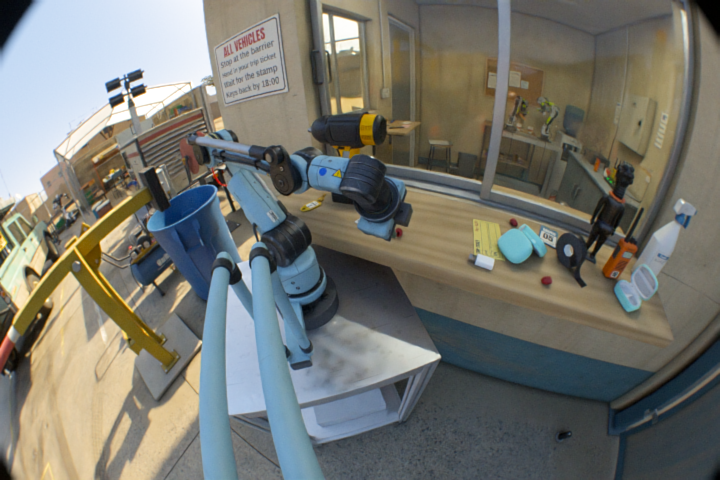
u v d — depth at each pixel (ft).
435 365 1.626
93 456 1.603
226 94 2.554
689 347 0.977
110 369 3.677
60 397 2.220
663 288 1.226
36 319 4.104
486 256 1.549
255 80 2.246
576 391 2.954
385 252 1.725
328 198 2.380
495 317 2.907
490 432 3.052
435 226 1.918
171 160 7.179
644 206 1.305
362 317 1.854
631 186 3.495
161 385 3.625
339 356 1.611
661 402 1.196
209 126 18.470
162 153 6.720
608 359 2.190
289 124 2.513
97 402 2.803
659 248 0.928
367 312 1.887
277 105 2.396
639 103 2.286
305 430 0.306
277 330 0.481
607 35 2.676
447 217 2.010
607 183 3.774
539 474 2.172
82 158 15.069
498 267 1.526
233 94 2.511
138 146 5.614
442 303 3.236
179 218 5.415
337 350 1.648
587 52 4.193
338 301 1.966
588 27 3.149
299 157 0.957
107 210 12.603
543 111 6.241
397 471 2.792
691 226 0.735
